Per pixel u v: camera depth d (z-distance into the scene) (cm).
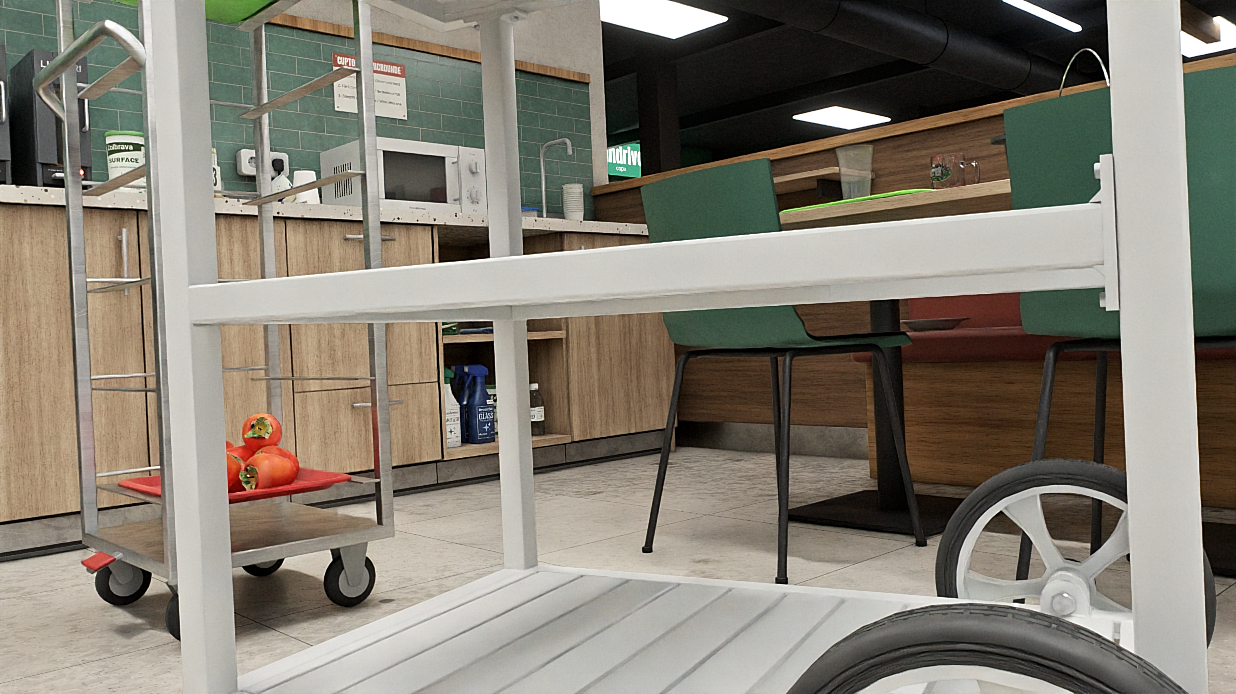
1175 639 57.8
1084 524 225.0
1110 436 253.9
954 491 275.8
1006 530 222.4
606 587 134.1
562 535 239.3
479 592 134.3
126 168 267.7
